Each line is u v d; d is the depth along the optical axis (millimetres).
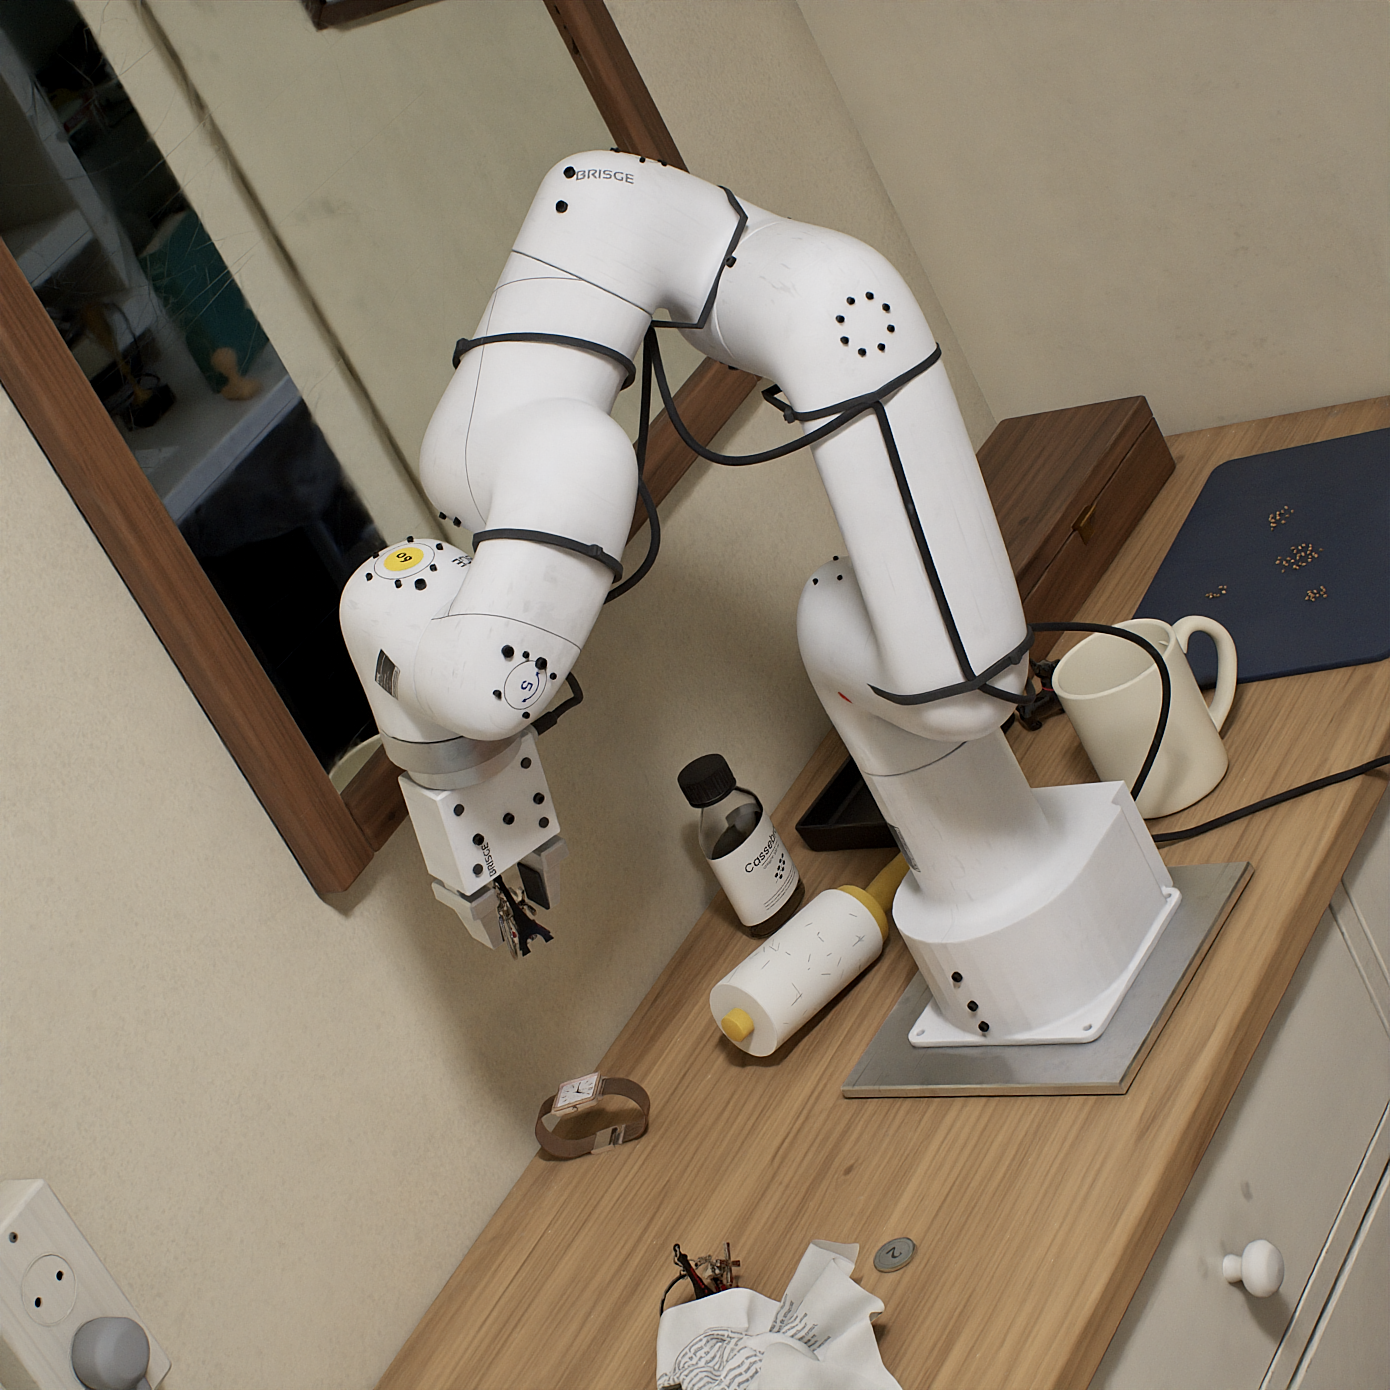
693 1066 2017
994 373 2494
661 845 2151
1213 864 1921
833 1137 1884
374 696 1693
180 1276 1789
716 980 2089
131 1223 1765
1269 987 1833
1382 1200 1941
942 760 1799
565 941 2066
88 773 1775
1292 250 2309
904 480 1624
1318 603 2125
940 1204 1784
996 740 1821
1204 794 1999
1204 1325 1768
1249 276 2338
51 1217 1685
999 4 2296
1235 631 2144
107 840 1780
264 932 1864
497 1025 2009
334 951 1906
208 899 1833
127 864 1790
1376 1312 1920
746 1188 1882
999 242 2419
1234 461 2347
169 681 1828
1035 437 2392
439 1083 1963
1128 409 2359
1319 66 2212
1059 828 1878
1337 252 2293
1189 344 2397
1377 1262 1928
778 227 1663
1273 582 2175
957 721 1695
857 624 1737
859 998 1994
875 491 1635
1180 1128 1745
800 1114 1919
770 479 2286
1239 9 2214
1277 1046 1862
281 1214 1852
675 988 2105
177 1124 1798
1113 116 2309
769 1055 1988
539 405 1642
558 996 2055
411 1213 1933
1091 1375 1650
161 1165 1786
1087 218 2371
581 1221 1932
